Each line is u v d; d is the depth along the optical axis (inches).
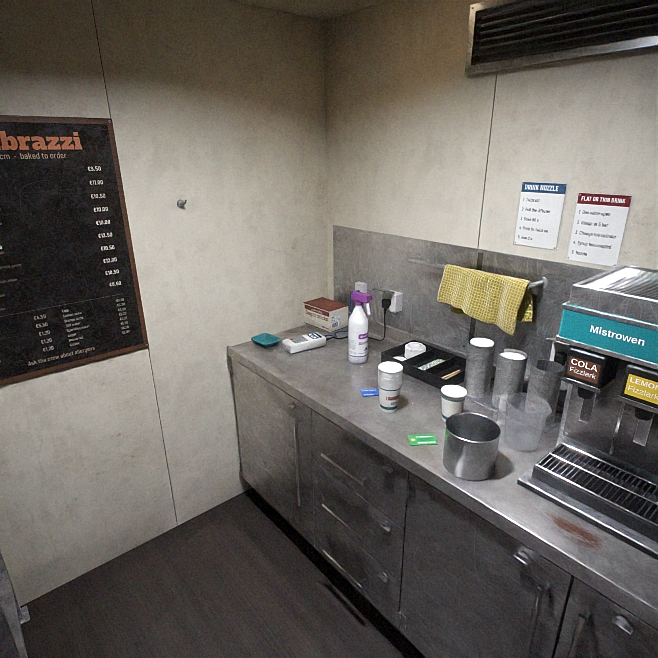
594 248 56.98
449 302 72.41
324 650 68.44
